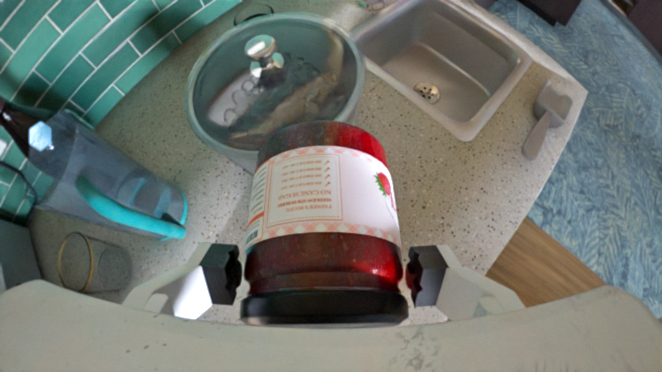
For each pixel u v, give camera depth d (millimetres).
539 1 1516
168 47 452
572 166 1245
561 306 54
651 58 1499
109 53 362
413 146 366
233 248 98
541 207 1197
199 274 86
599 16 1667
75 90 349
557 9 1433
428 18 517
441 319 296
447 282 88
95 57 344
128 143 407
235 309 317
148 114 422
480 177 346
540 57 405
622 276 1010
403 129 374
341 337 53
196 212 360
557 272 446
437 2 466
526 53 406
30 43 223
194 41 468
